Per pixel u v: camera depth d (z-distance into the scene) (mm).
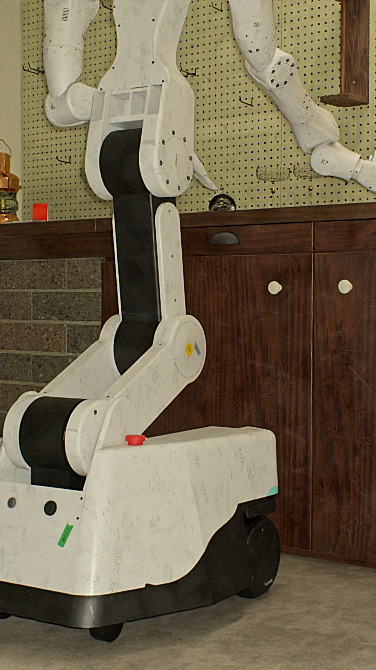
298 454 2819
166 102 2347
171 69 2401
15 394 3513
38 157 4221
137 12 2418
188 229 3031
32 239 3418
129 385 2249
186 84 2418
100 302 3271
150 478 2144
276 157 3533
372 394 2681
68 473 2167
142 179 2356
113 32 3965
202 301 3005
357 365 2706
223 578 2227
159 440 2245
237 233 2927
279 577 2621
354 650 2079
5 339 3536
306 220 2786
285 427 2843
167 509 2152
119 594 2061
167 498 2157
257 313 2891
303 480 2812
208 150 3705
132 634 2173
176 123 2382
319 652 2066
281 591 2496
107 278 3250
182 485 2184
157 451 2167
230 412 2953
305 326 2798
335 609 2352
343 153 2775
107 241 3220
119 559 2069
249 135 3598
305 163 3465
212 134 3693
